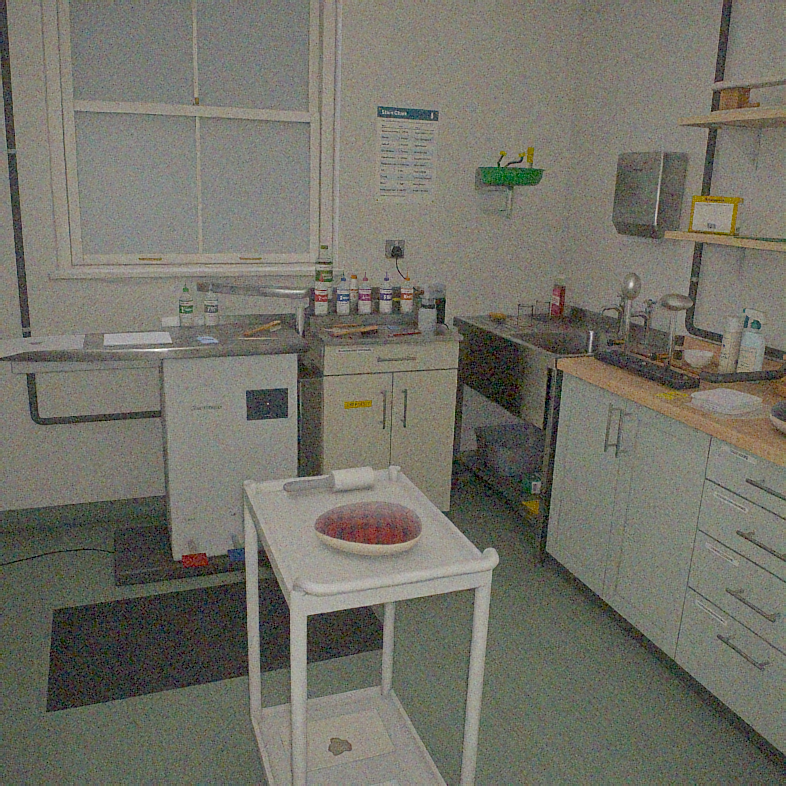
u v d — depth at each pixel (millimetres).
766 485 1917
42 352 2537
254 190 3327
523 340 3265
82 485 3262
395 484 1858
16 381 3056
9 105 2748
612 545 2569
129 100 3096
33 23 2741
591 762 2000
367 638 2526
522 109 3511
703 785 1921
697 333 2843
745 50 2574
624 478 2485
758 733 2052
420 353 3131
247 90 3247
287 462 2934
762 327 2598
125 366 2722
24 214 2904
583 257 3597
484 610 1443
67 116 2973
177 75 3134
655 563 2369
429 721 2146
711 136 2706
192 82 3162
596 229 3483
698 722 2163
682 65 2874
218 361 2736
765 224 2554
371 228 3412
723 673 2094
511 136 3528
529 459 3501
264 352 2756
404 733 1918
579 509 2764
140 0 3009
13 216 2856
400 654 2459
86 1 2942
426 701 2232
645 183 2943
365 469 1813
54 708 2122
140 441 3301
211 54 3158
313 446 3245
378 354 3067
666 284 3055
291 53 3269
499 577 2977
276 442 2897
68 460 3213
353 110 3243
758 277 2600
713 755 2030
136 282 3120
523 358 3026
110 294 3097
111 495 3319
